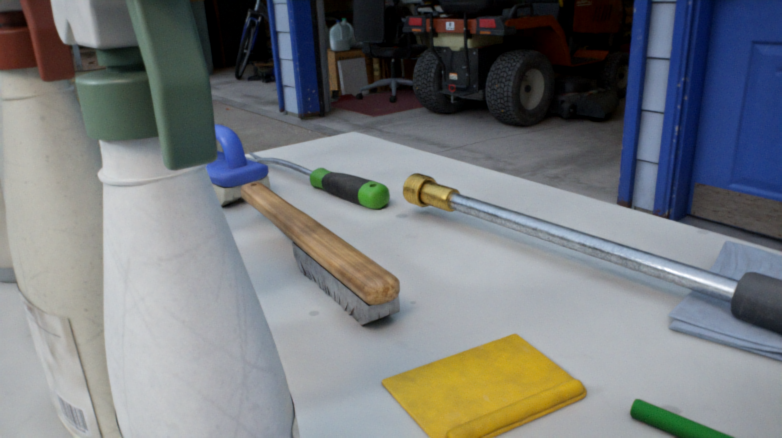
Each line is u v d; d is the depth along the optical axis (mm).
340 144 946
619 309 448
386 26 5195
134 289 183
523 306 458
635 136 2473
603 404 350
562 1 4458
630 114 2457
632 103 2438
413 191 624
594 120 4246
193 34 152
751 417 333
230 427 186
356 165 833
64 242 286
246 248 585
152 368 183
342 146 934
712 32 2253
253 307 198
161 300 181
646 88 2410
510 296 474
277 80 4858
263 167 707
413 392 364
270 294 495
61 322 297
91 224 291
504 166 3345
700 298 444
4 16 276
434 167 807
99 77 171
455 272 517
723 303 436
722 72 2262
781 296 385
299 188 750
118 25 165
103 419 316
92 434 321
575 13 4565
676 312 426
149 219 180
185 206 184
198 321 182
